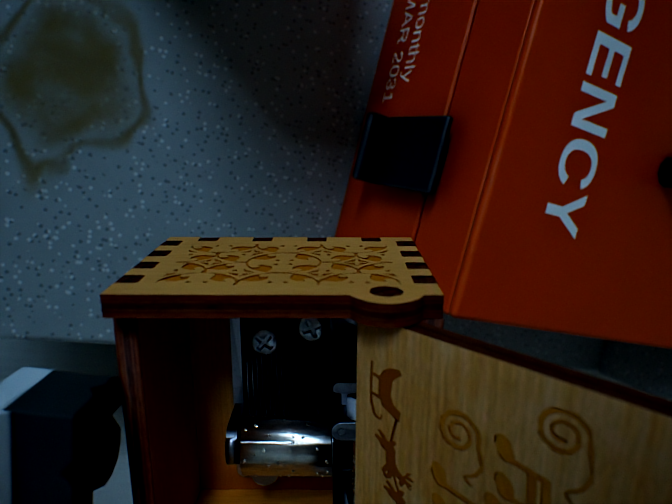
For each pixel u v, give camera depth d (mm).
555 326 243
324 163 306
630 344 418
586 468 67
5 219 247
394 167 253
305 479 133
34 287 258
